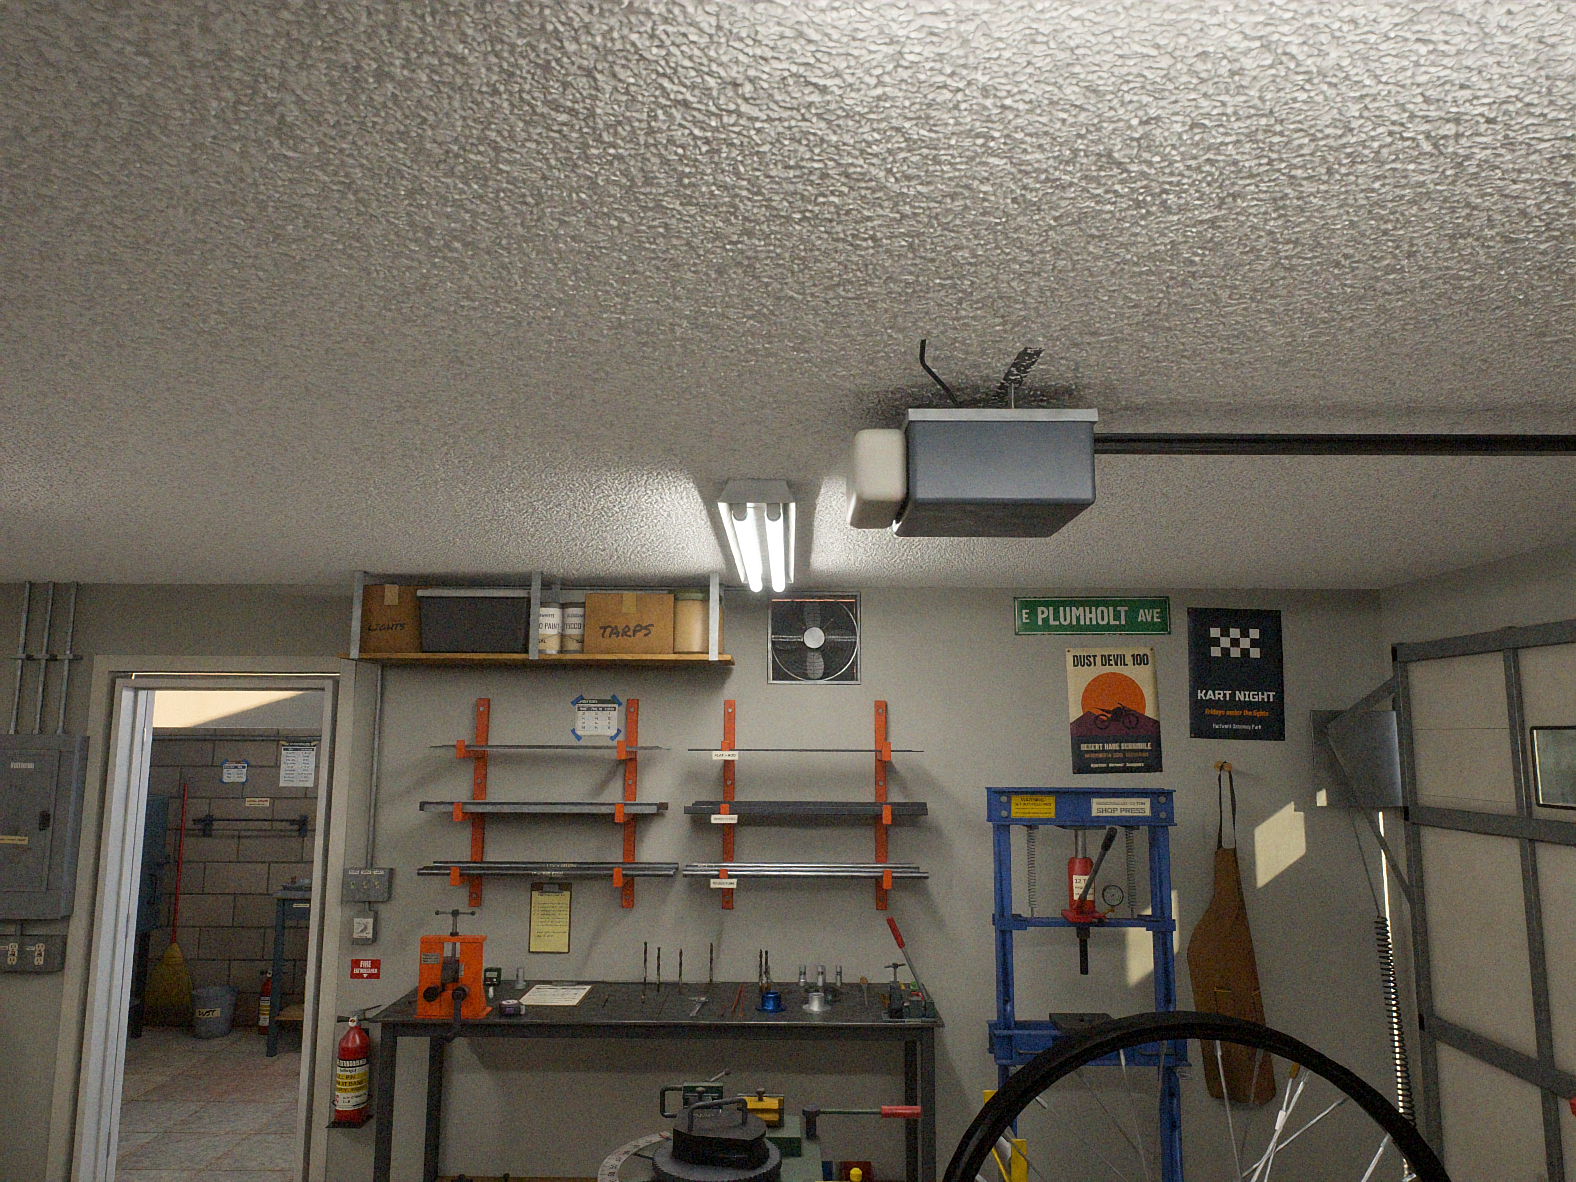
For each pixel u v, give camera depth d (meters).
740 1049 3.828
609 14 0.846
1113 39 0.872
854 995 3.644
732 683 4.008
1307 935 3.866
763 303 1.404
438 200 1.141
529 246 1.242
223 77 0.931
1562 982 3.048
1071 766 3.956
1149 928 3.521
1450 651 3.520
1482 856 3.403
